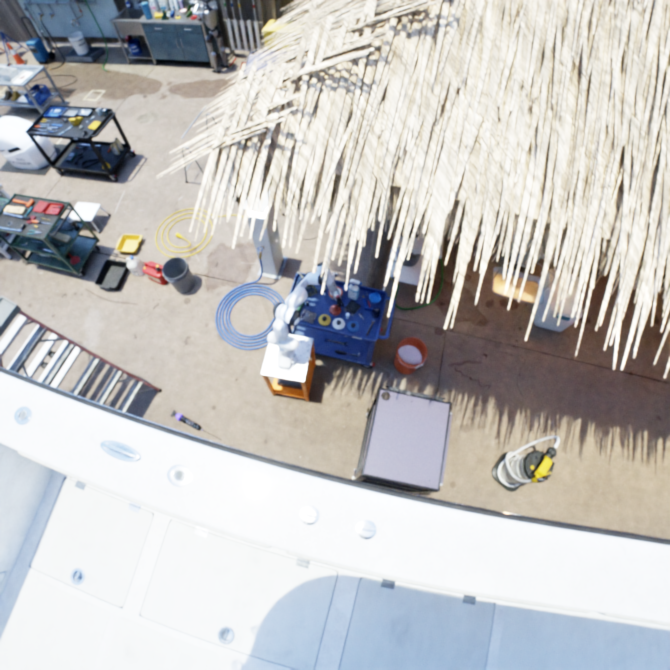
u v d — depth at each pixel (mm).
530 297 3303
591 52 1399
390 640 1742
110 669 1632
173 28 5876
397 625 1775
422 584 1482
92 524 1950
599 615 1765
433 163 1612
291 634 1751
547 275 4142
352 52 1476
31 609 1730
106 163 5085
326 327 3364
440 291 4433
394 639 1744
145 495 1548
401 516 1539
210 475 1598
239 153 1648
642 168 1437
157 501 1540
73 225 4090
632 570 1401
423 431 2721
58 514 1960
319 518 1533
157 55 6419
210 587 1841
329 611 1807
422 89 1575
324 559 1463
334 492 1581
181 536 1951
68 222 4242
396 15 1436
